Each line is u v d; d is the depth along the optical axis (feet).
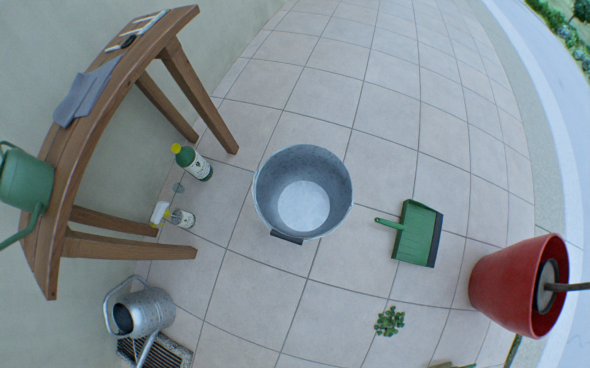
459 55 3.725
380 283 2.367
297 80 3.328
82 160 0.753
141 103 1.934
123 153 1.904
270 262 2.484
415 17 4.207
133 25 1.127
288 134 3.000
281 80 3.332
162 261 2.474
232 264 2.478
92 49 1.000
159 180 2.702
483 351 1.847
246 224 2.630
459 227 2.529
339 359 2.071
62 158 0.725
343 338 2.165
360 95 3.213
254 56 3.565
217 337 2.171
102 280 1.759
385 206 2.661
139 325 1.551
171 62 1.234
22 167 0.424
